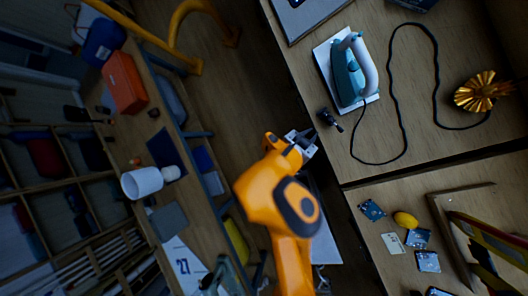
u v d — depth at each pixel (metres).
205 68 1.668
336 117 0.510
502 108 0.369
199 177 1.276
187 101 1.617
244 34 1.431
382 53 0.435
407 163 0.460
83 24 1.778
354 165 0.517
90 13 1.699
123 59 1.134
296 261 0.240
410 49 0.411
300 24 0.483
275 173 0.218
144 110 1.276
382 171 0.489
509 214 0.386
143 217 1.612
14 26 1.709
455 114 0.401
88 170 2.549
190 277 1.480
